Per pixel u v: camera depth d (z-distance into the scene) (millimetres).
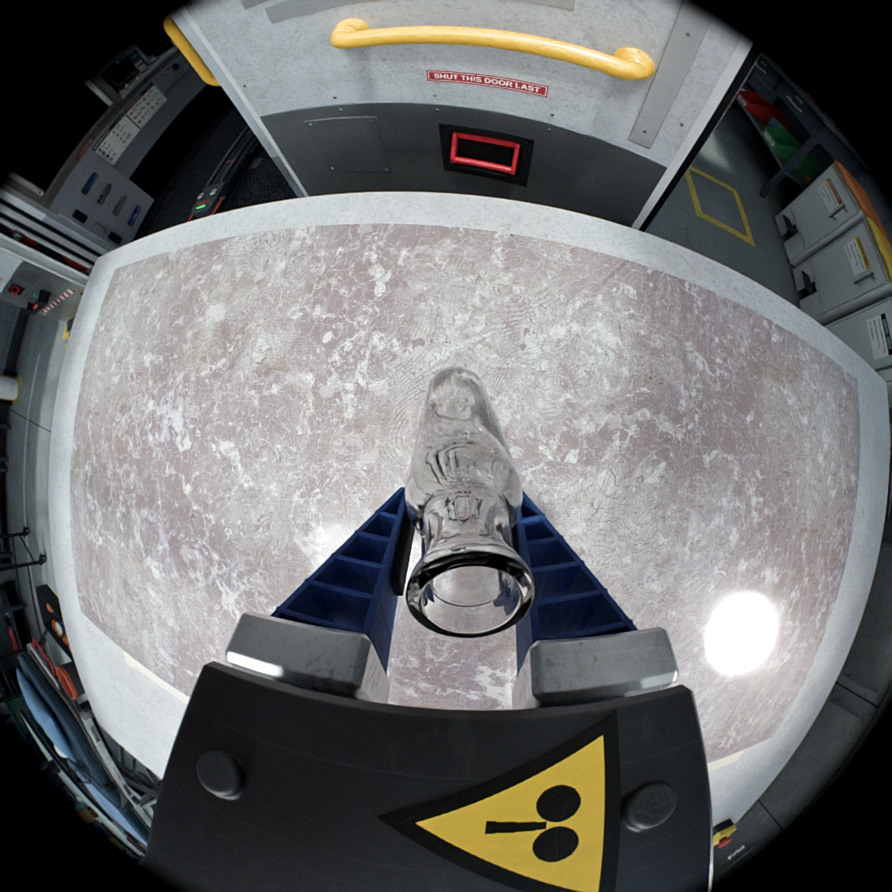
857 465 297
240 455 378
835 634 284
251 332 383
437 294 365
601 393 348
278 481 372
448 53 238
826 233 598
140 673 391
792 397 321
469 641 349
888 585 287
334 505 366
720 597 324
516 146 404
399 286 369
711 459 333
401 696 352
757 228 982
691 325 340
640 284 347
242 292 387
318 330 375
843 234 501
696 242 1016
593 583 67
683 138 246
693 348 339
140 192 1010
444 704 348
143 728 392
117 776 424
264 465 374
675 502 336
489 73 264
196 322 393
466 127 387
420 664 352
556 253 357
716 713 310
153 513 389
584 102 268
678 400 340
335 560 76
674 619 329
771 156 928
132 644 391
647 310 346
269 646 51
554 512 347
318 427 370
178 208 1236
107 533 399
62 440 426
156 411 393
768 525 320
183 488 384
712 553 328
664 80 167
